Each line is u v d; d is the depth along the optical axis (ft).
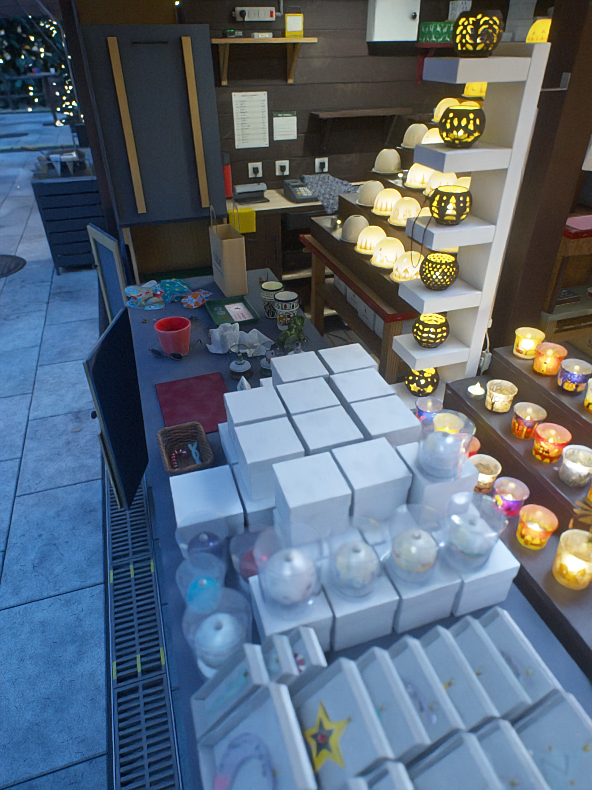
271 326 5.802
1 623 6.039
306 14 9.574
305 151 10.891
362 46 10.152
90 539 7.048
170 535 3.363
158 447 4.093
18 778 4.766
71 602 6.256
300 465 3.109
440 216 3.573
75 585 6.454
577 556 2.992
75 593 6.357
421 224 3.656
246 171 10.740
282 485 2.971
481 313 4.009
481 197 3.710
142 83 8.194
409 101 11.000
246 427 3.419
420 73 10.606
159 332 5.071
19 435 8.929
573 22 3.429
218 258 6.398
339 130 10.875
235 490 3.413
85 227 14.564
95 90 8.048
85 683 5.465
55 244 15.522
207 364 5.134
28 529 7.203
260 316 6.015
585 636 2.671
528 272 4.333
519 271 4.336
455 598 2.828
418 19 9.869
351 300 6.529
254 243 10.102
